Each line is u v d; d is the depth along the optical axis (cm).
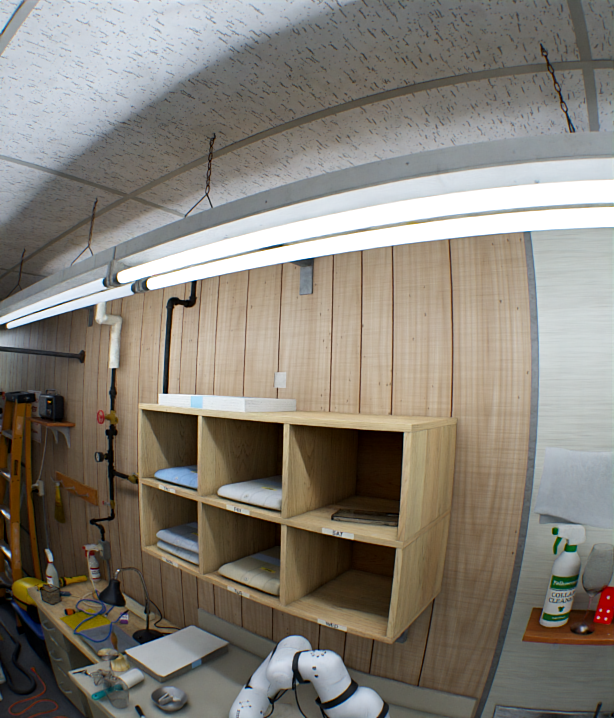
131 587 195.5
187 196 121.6
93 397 220.5
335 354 136.4
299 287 146.0
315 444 110.6
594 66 47.9
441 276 118.2
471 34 50.1
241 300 160.6
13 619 241.6
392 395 124.8
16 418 259.7
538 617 87.2
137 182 109.9
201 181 111.9
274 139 90.6
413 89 68.2
